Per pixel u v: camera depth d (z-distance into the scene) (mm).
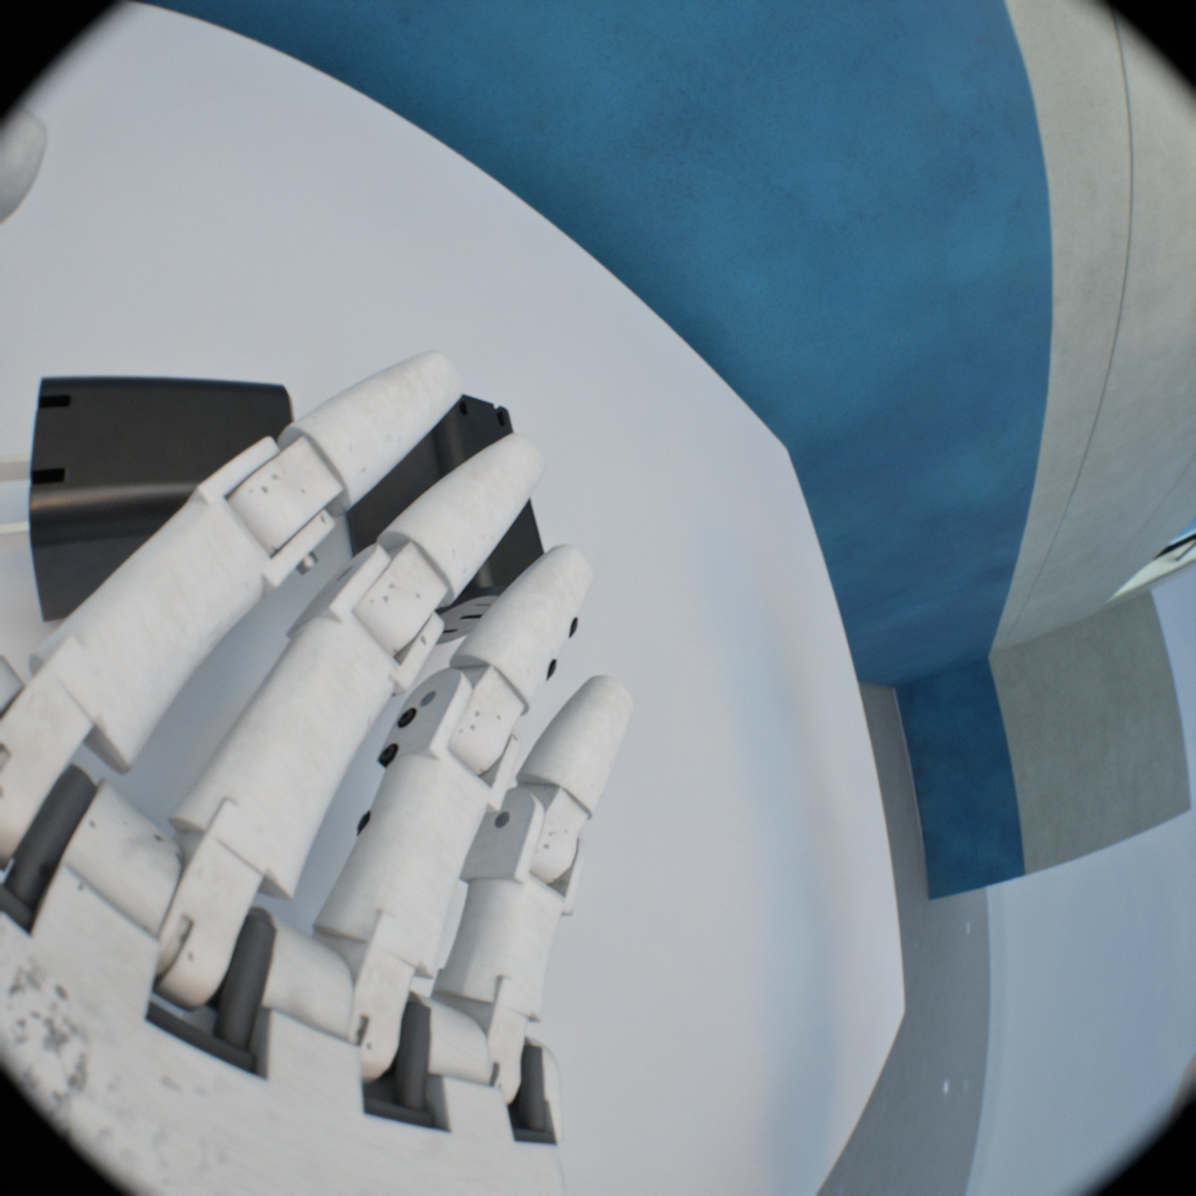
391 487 125
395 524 72
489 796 69
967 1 145
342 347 155
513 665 78
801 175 360
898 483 954
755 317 536
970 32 176
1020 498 1097
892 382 660
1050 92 201
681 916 198
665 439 347
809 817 344
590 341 309
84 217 72
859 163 341
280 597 118
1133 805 3596
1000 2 130
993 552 1480
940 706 5373
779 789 315
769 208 397
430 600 71
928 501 1050
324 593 65
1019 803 4535
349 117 185
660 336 425
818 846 343
